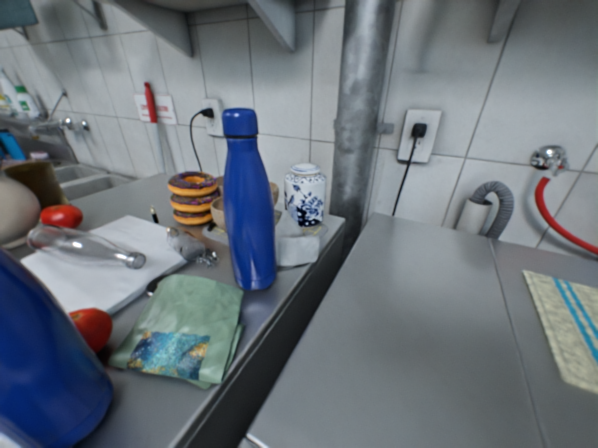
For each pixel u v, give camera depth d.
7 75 1.359
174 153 1.045
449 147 0.569
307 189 0.484
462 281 0.408
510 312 0.354
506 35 0.452
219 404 0.273
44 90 1.331
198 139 0.941
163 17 0.683
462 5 0.462
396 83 0.564
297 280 0.407
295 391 0.260
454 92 0.522
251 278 0.355
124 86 1.010
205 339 0.279
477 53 0.480
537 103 0.471
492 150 0.534
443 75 0.519
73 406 0.199
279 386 0.264
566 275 0.424
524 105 0.480
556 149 0.457
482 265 0.445
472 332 0.324
